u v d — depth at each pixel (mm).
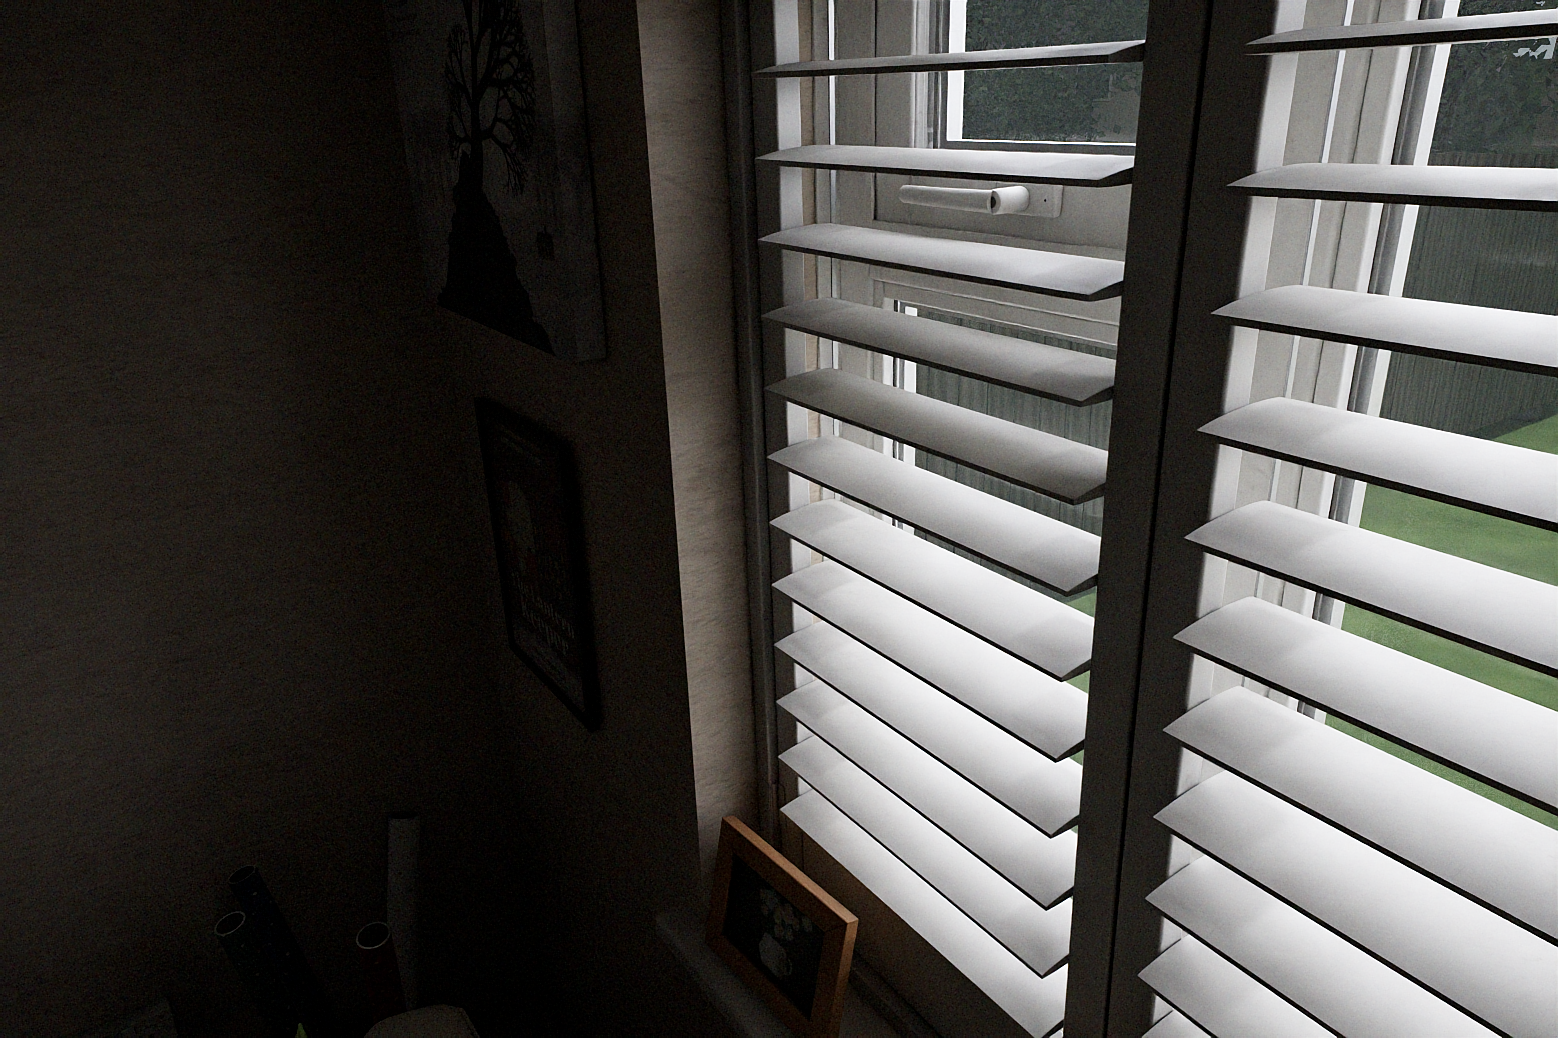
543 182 1149
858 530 1093
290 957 1741
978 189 995
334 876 1847
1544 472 571
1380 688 656
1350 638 711
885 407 987
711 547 1202
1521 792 570
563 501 1371
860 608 1095
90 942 1659
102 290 1425
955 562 1012
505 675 1862
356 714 1784
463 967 2049
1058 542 868
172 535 1554
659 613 1259
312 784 1777
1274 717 757
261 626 1659
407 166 1584
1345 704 647
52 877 1602
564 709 1637
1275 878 721
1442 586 616
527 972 2137
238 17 1422
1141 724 811
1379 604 610
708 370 1133
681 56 1019
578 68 1094
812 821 1246
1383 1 684
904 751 1111
